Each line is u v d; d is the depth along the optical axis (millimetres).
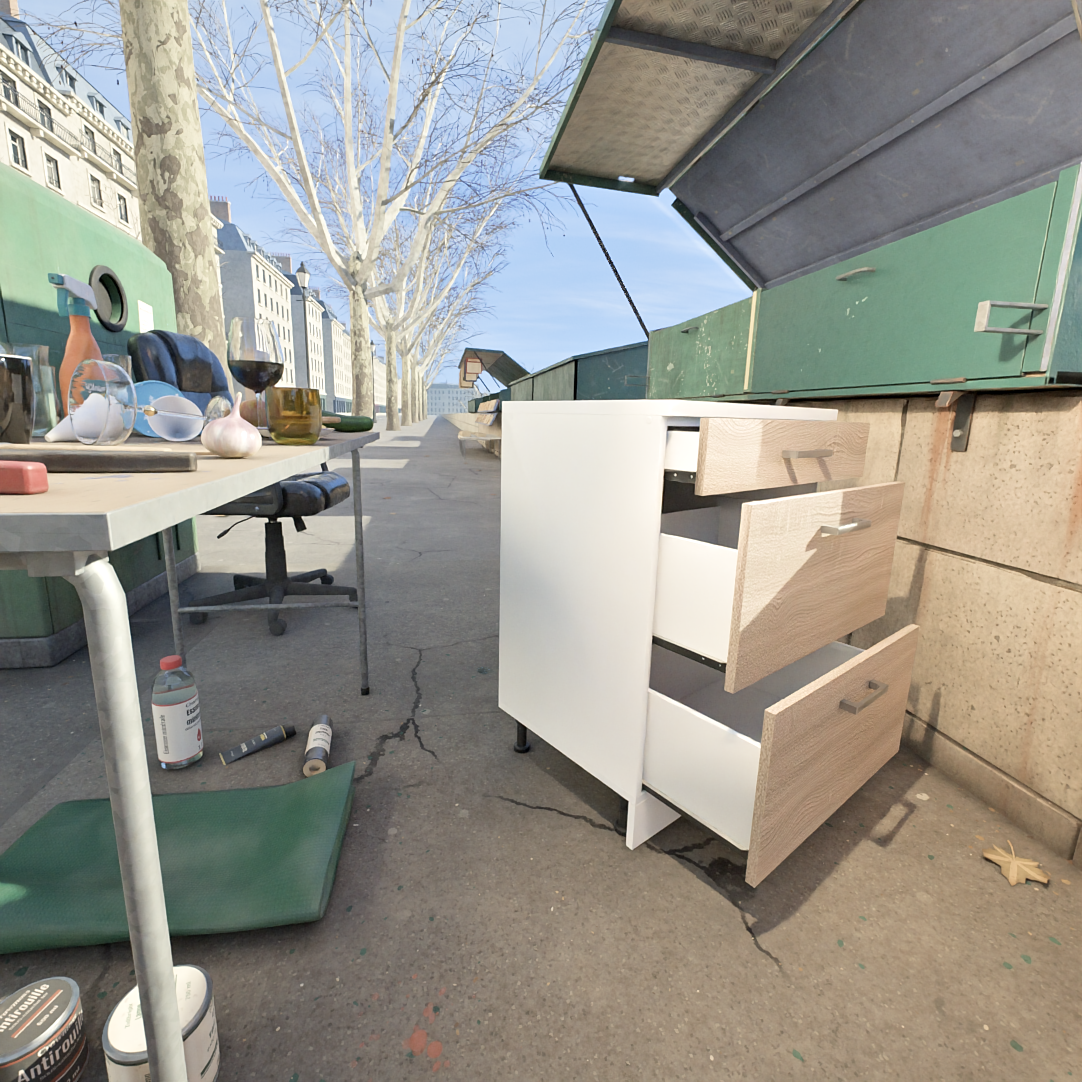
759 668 886
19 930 796
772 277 2762
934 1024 761
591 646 1084
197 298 4577
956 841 1098
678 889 970
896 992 803
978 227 1112
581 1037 735
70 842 1011
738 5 1530
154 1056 382
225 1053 706
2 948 794
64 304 938
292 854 953
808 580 944
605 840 1078
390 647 1941
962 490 1269
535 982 805
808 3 1506
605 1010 769
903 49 1515
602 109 2079
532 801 1183
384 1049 715
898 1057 720
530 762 1316
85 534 273
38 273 1684
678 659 1337
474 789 1216
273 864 942
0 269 1538
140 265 2263
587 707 1112
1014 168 1579
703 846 1069
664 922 906
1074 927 915
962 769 1264
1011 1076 702
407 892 950
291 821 1052
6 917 804
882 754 1149
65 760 1280
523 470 1196
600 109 2080
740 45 1687
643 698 994
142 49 4177
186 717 1246
